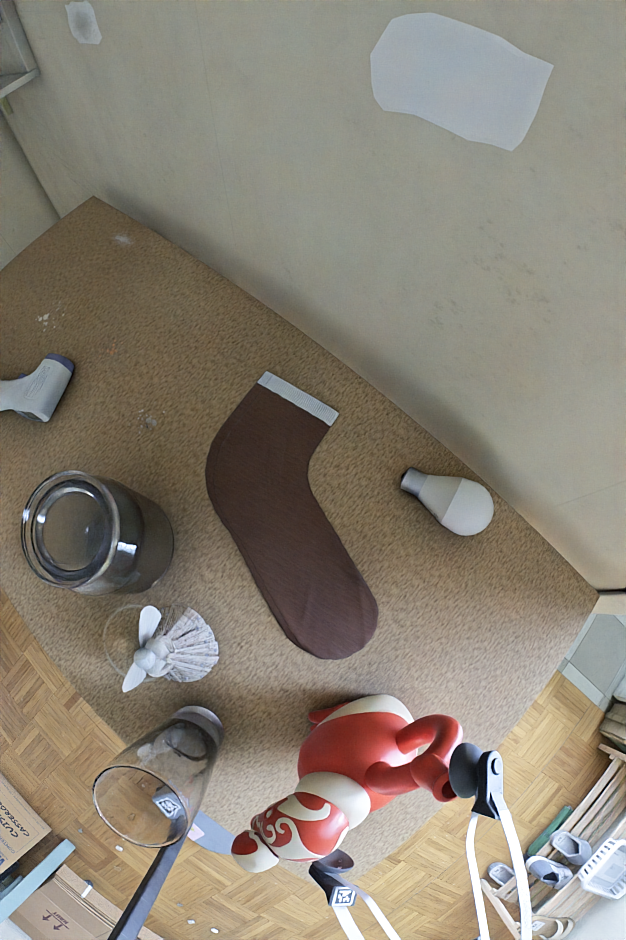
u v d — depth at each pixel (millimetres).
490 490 438
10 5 158
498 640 393
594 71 85
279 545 413
